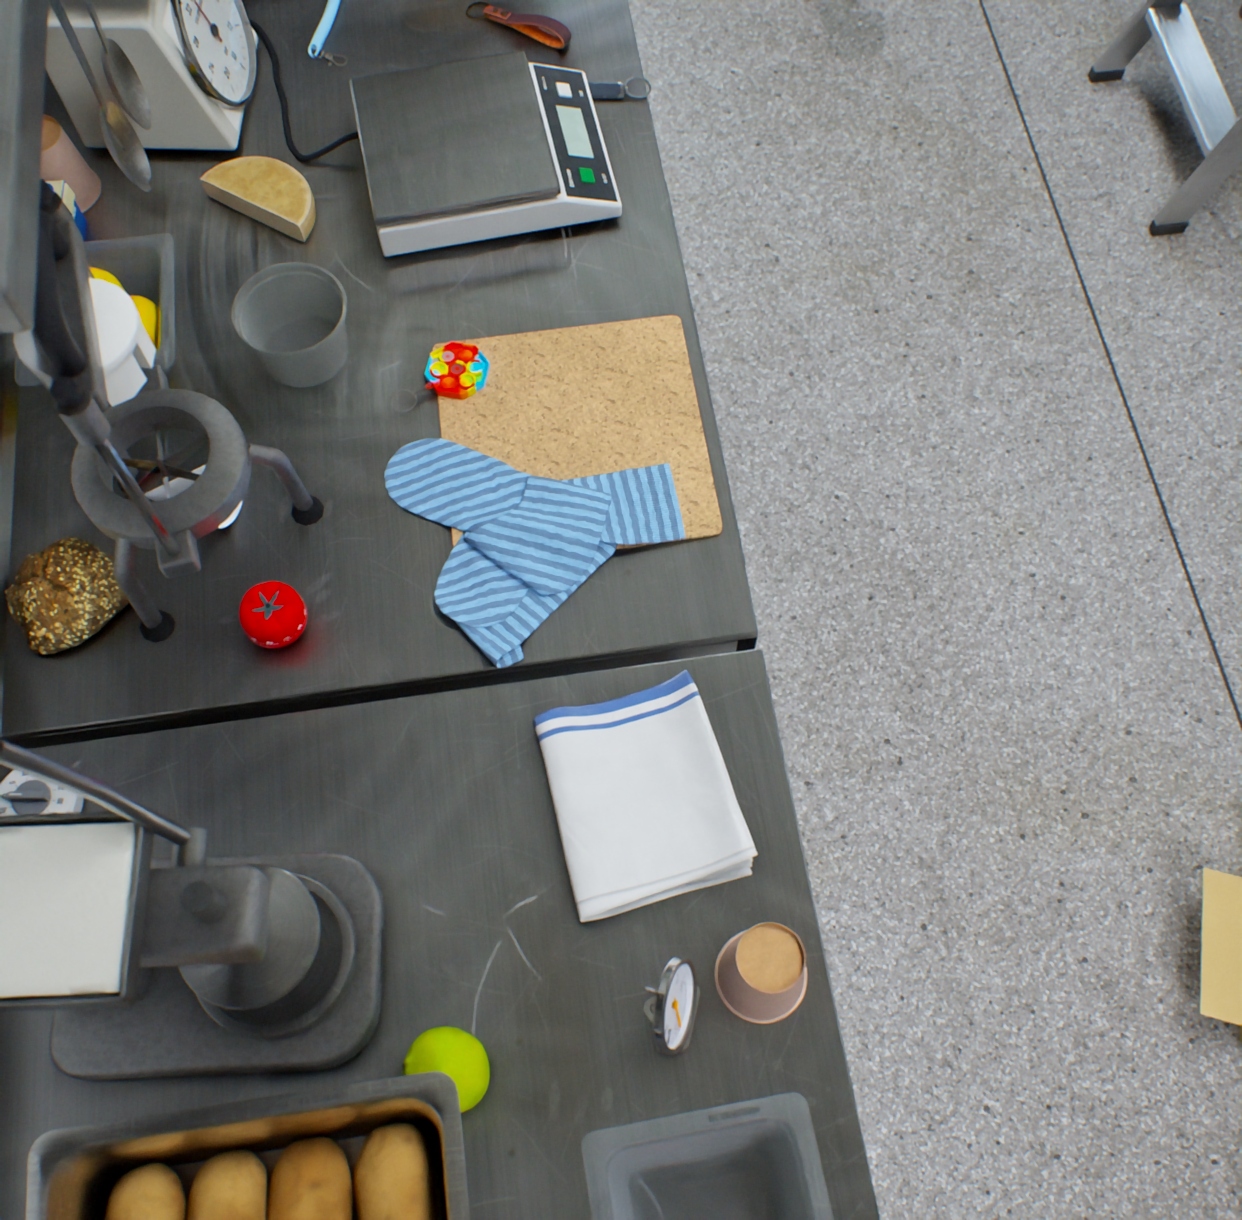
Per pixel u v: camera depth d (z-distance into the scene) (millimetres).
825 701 2227
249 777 1220
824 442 2438
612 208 1466
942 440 2440
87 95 1451
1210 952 1929
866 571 2328
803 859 1188
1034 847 2123
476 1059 1068
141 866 926
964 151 2730
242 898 940
